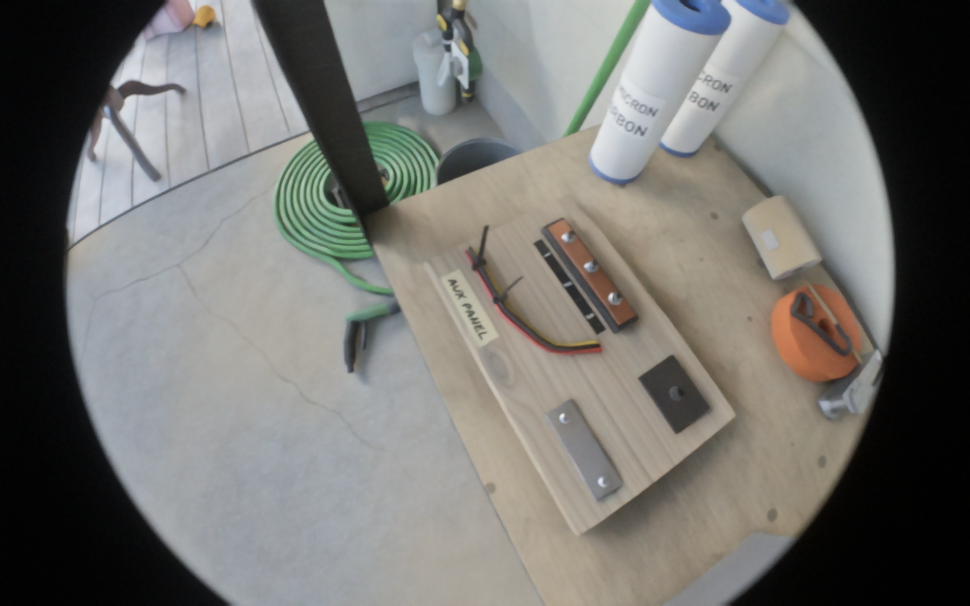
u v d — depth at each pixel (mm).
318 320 892
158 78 1276
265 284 927
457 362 318
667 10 235
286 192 1035
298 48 208
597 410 287
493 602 658
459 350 322
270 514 710
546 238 347
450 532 713
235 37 1370
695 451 291
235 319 885
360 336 878
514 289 328
